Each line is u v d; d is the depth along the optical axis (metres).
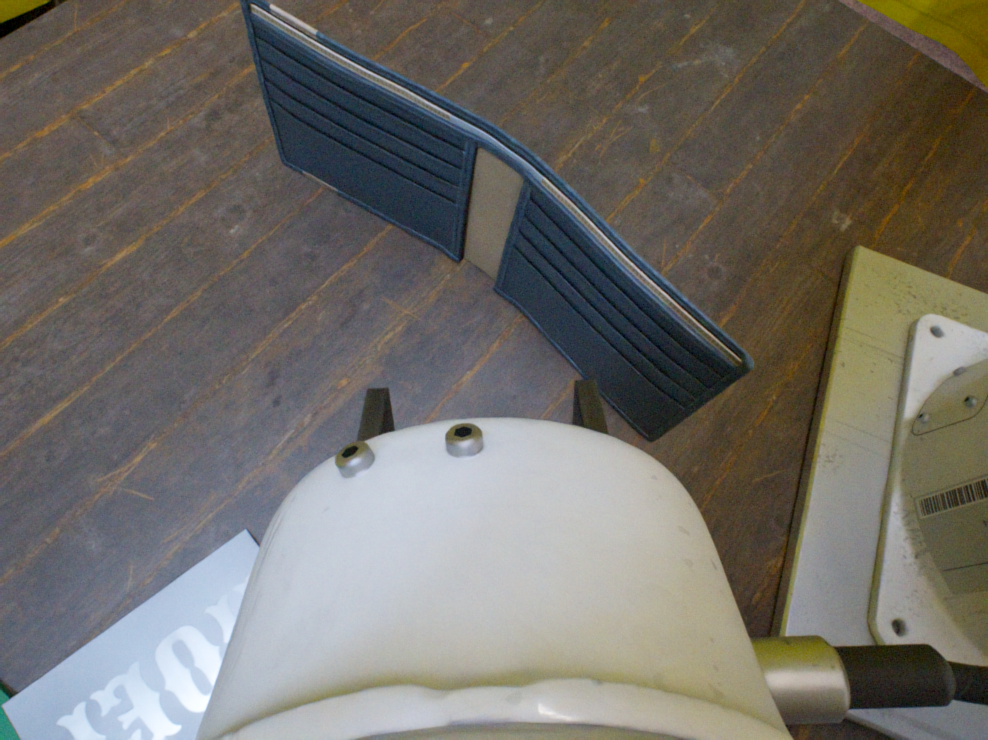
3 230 0.242
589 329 0.217
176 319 0.238
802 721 0.090
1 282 0.235
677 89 0.307
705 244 0.277
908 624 0.216
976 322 0.268
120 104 0.267
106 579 0.205
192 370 0.232
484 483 0.090
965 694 0.092
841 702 0.089
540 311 0.238
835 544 0.228
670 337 0.189
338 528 0.089
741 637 0.086
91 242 0.244
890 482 0.236
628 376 0.218
